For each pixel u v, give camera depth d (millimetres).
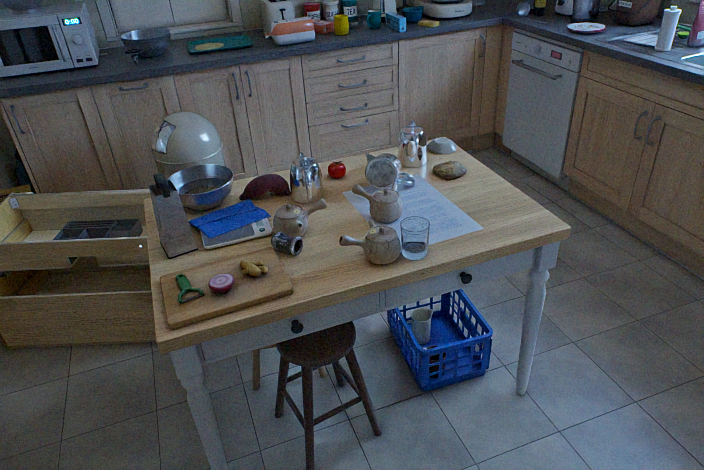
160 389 2151
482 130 3725
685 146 2392
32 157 2806
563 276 2609
